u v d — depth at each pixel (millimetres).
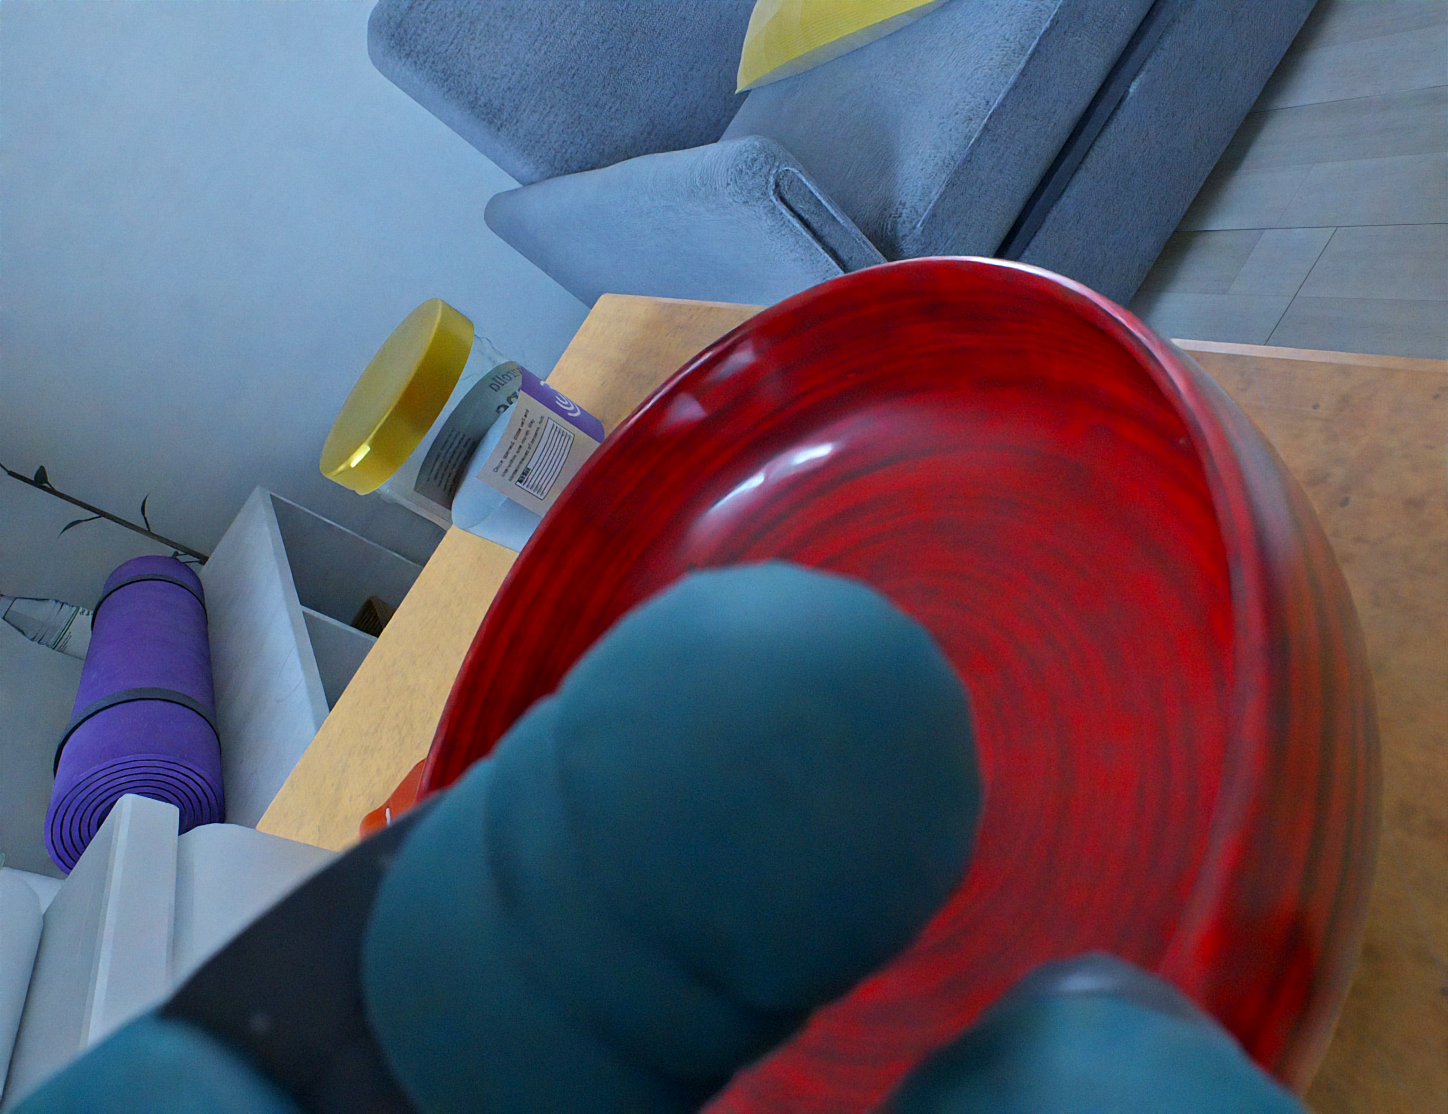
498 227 1384
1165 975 63
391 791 303
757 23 1121
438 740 165
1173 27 951
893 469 168
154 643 828
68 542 1396
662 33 1287
